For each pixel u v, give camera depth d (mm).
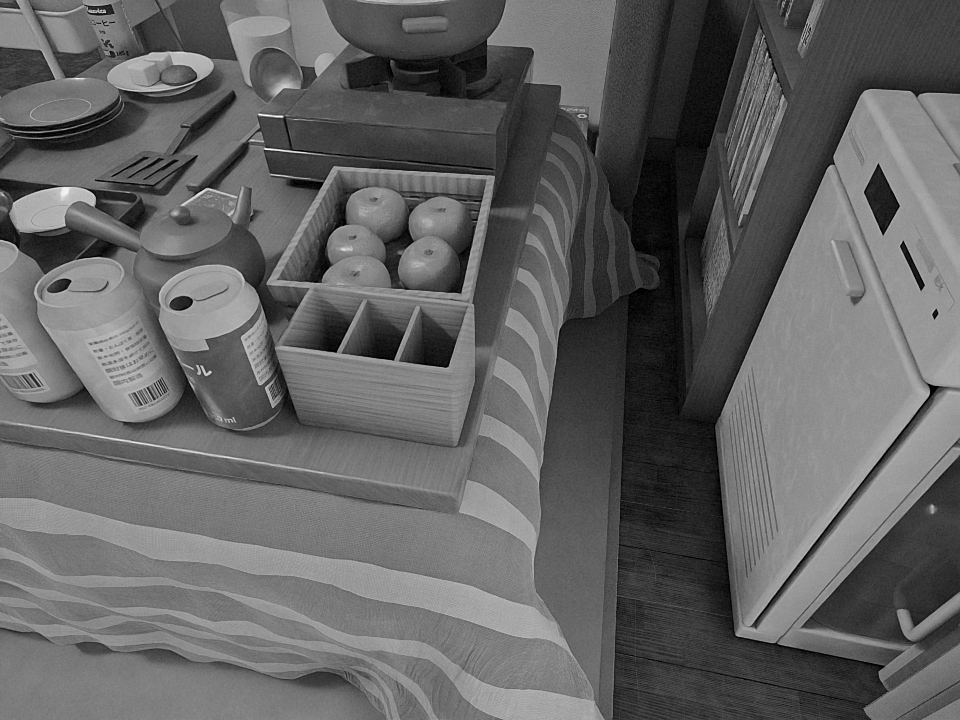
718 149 1099
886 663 771
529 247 713
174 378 492
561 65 1565
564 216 843
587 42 1517
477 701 508
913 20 610
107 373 448
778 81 828
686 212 1406
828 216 680
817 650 784
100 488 510
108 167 786
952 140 565
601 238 1083
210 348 418
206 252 532
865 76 650
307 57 1678
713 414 1042
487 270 635
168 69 936
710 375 981
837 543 618
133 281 444
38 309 424
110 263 447
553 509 935
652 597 846
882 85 653
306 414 484
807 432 655
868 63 641
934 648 668
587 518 924
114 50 991
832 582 670
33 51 2258
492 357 550
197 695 762
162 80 937
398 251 653
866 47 632
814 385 653
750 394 866
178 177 769
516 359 604
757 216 779
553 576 861
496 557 476
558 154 898
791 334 741
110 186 754
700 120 1568
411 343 461
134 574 557
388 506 479
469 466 487
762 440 791
